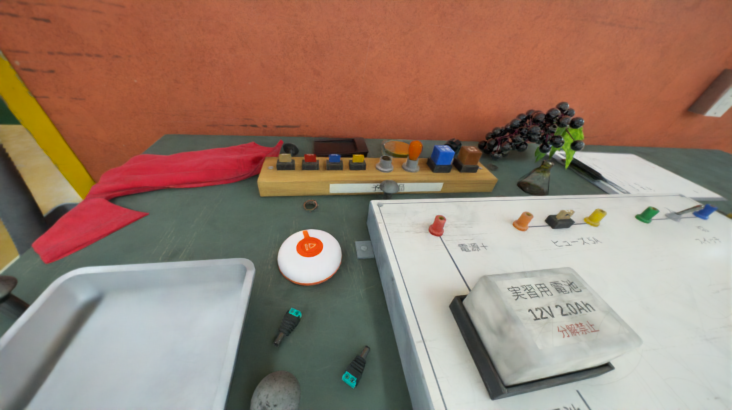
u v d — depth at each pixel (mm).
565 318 150
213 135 523
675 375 178
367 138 607
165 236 292
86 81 438
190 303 229
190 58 443
